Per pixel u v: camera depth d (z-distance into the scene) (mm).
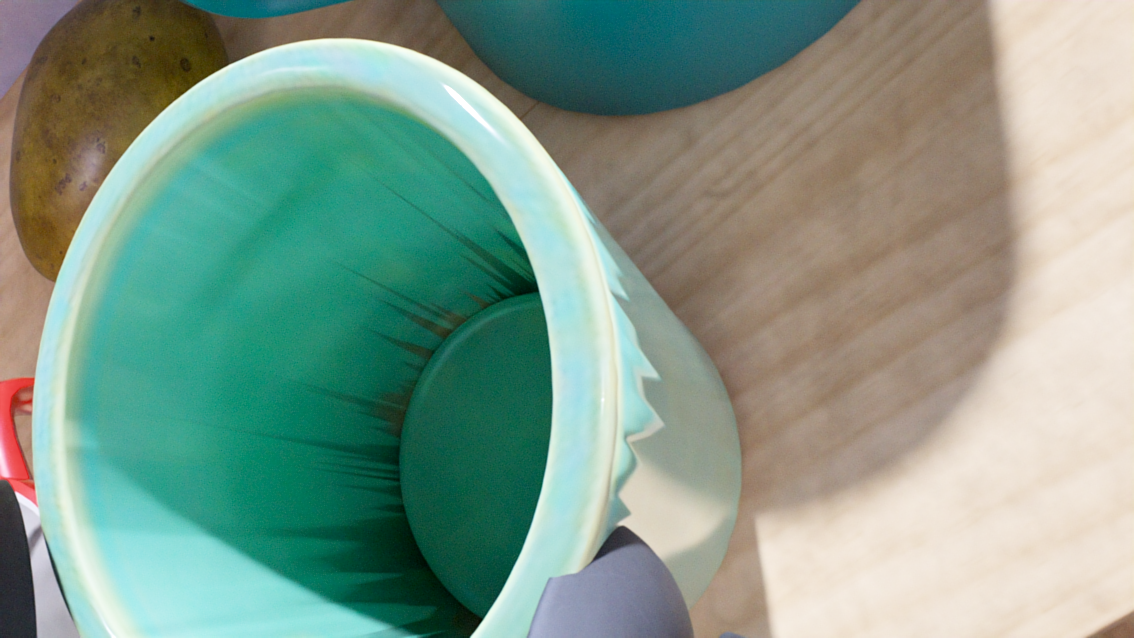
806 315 249
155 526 187
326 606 217
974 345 229
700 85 256
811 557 242
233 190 182
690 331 251
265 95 156
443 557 281
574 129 287
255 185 184
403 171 185
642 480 138
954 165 235
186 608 178
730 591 251
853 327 243
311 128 167
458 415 284
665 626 122
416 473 289
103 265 174
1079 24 225
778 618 244
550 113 292
